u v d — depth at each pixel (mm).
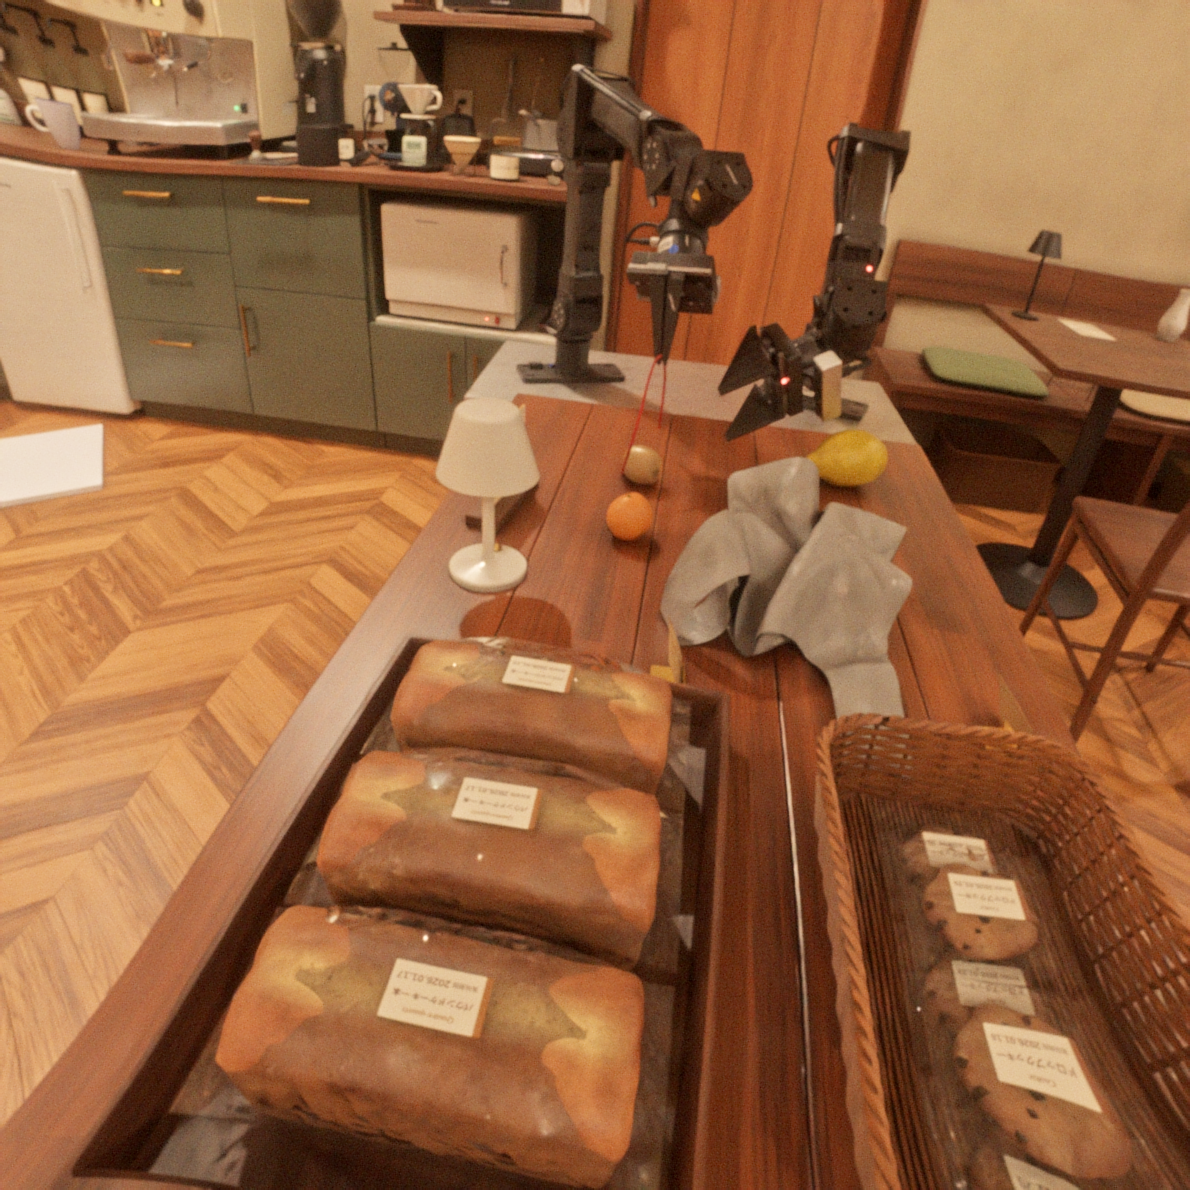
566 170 1137
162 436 2598
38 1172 325
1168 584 1423
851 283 864
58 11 2563
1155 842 1427
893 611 675
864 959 426
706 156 839
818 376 890
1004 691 591
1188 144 2275
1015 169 2374
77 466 2327
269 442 2620
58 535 2027
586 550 786
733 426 972
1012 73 2237
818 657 661
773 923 446
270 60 2296
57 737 1430
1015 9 2161
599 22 2244
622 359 1429
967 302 2585
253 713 1543
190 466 2426
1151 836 1440
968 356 2559
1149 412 2317
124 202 2255
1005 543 2400
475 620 670
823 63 2409
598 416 1107
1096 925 436
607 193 2616
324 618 1824
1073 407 2336
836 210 963
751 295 2840
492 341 2326
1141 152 2295
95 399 2624
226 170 2144
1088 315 2535
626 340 2998
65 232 2308
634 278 897
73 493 2216
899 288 2598
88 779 1355
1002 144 2342
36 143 2316
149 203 2247
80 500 2194
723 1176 331
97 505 2178
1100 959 423
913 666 667
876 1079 310
